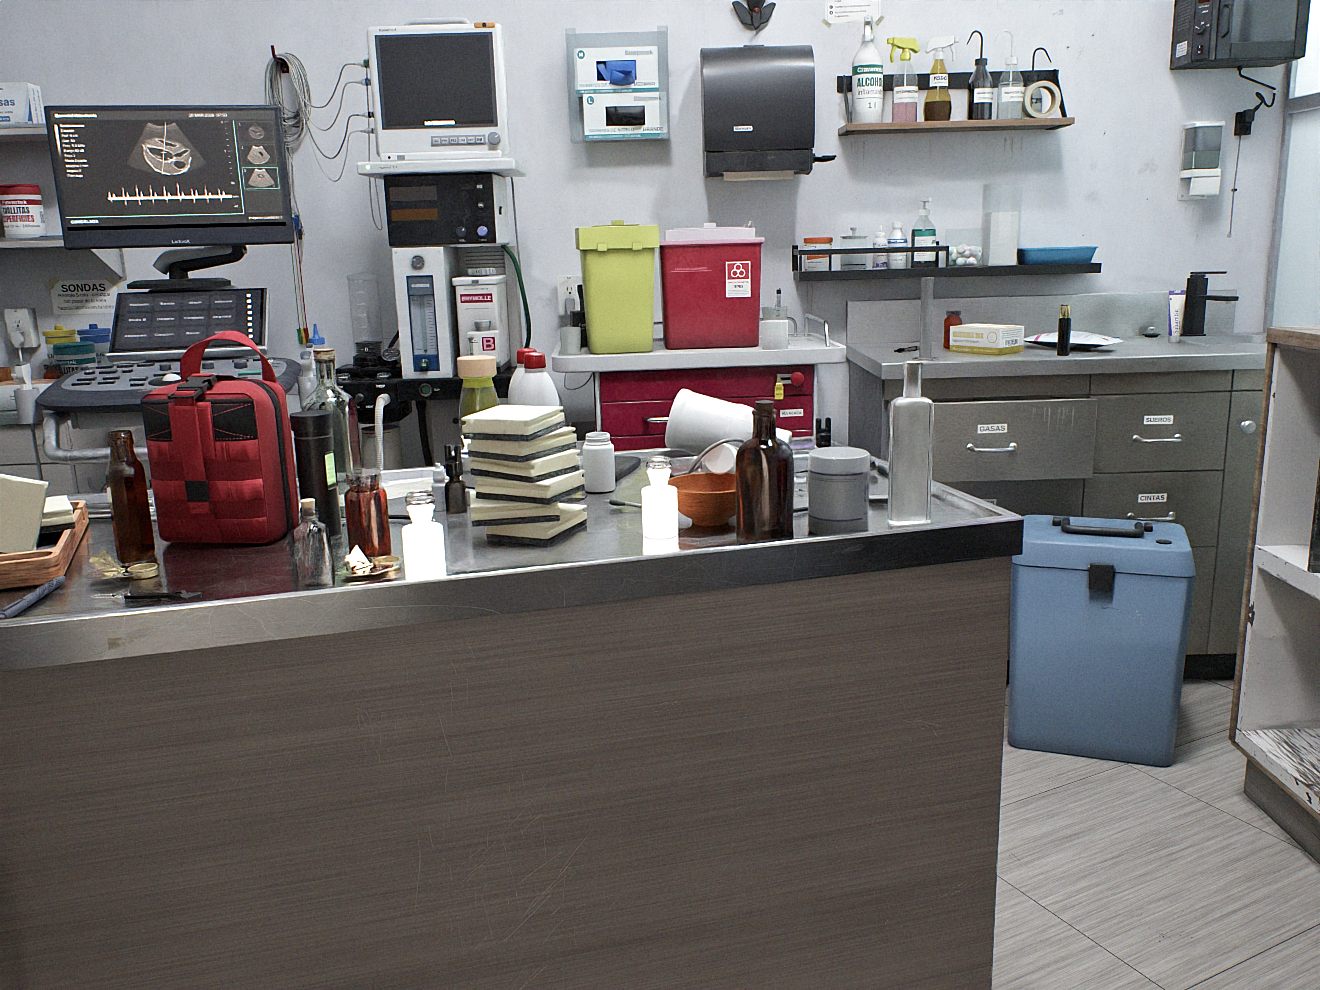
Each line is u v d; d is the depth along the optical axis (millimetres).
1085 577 2526
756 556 1285
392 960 1275
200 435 1334
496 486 1363
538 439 1339
